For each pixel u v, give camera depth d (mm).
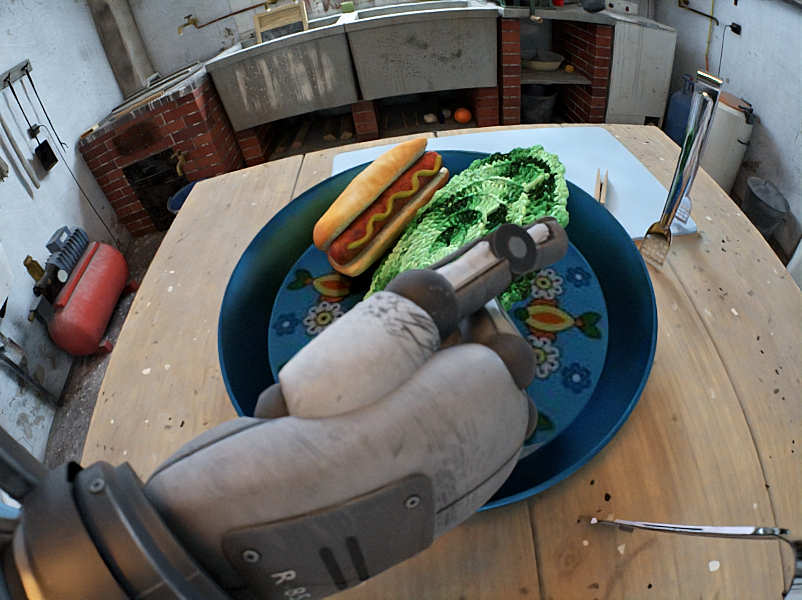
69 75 1295
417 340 73
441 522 70
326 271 333
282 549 52
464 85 1734
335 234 285
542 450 208
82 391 1318
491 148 439
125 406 271
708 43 1321
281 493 54
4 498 692
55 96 1226
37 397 1141
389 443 61
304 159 498
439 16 1425
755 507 141
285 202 430
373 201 311
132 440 248
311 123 2378
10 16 673
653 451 193
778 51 821
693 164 217
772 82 969
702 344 232
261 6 1747
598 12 1420
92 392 1309
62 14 1056
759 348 215
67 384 1352
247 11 1756
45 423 1153
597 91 1731
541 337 262
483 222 224
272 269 325
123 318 1590
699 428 193
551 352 253
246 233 402
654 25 1352
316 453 58
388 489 59
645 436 201
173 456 59
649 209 333
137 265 1869
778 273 255
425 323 76
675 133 1738
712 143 1343
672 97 1654
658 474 183
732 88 1308
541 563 168
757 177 1232
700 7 1235
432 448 64
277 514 53
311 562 54
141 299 361
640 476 186
